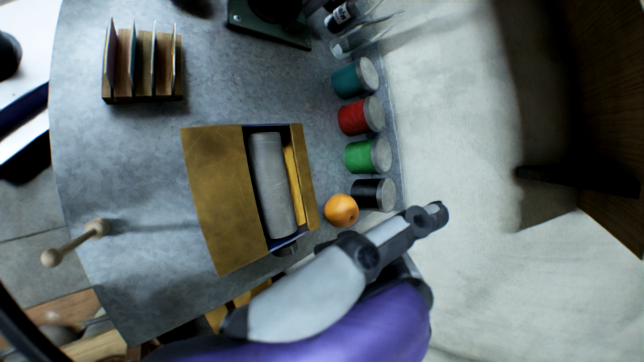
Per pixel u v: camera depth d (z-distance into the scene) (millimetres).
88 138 113
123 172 141
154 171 167
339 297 83
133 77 129
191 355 52
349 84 382
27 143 236
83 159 110
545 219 249
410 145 441
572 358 168
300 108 336
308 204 269
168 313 155
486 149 321
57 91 84
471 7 261
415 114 415
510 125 278
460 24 289
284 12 291
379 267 108
